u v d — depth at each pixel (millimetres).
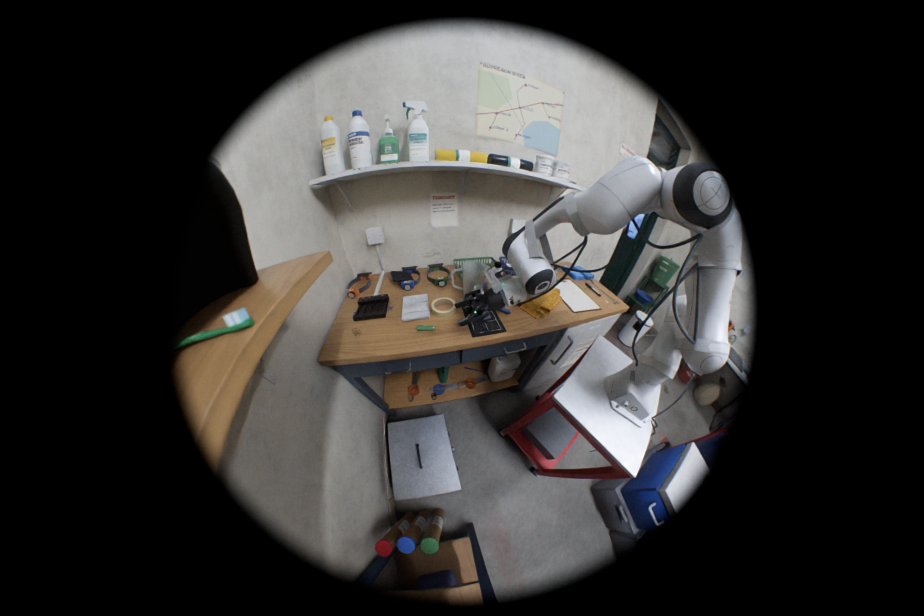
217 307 97
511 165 564
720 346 106
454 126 497
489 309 504
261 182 203
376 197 645
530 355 1026
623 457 256
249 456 125
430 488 547
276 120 157
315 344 474
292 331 368
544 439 699
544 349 797
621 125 453
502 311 660
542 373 1010
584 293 801
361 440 602
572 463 764
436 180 661
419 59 248
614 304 743
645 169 132
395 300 706
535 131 536
